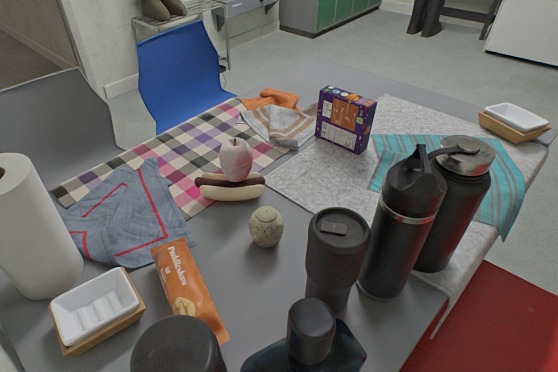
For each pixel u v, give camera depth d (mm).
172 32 1428
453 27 3522
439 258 590
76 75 1183
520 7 2700
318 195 775
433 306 578
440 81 2698
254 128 982
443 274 616
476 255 644
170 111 1514
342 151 889
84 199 799
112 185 831
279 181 815
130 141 2275
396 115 1002
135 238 709
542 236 1581
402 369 760
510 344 803
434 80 2714
